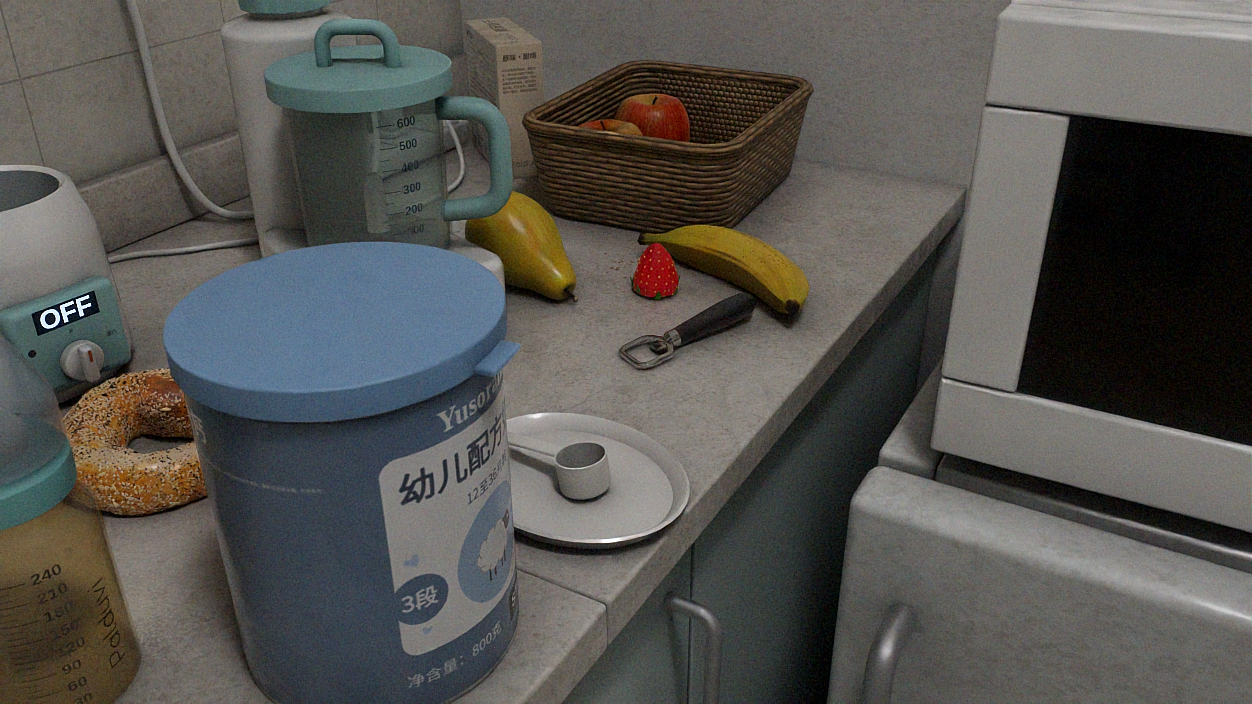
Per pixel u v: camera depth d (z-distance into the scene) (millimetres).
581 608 521
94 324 675
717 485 619
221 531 436
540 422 651
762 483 758
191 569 549
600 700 597
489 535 453
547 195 960
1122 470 561
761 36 1076
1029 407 571
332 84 647
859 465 1002
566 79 1216
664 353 732
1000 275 548
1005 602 575
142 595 532
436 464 412
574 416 652
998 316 558
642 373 720
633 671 630
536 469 617
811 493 878
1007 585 570
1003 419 581
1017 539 565
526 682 480
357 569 417
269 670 458
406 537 418
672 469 607
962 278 559
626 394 697
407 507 412
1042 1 514
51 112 850
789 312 761
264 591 431
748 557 771
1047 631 570
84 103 872
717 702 663
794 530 860
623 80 1089
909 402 1131
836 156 1089
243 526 419
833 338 762
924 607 604
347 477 397
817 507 906
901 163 1057
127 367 734
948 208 981
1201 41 462
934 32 989
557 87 1227
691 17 1106
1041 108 505
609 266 873
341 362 392
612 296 824
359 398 380
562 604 524
